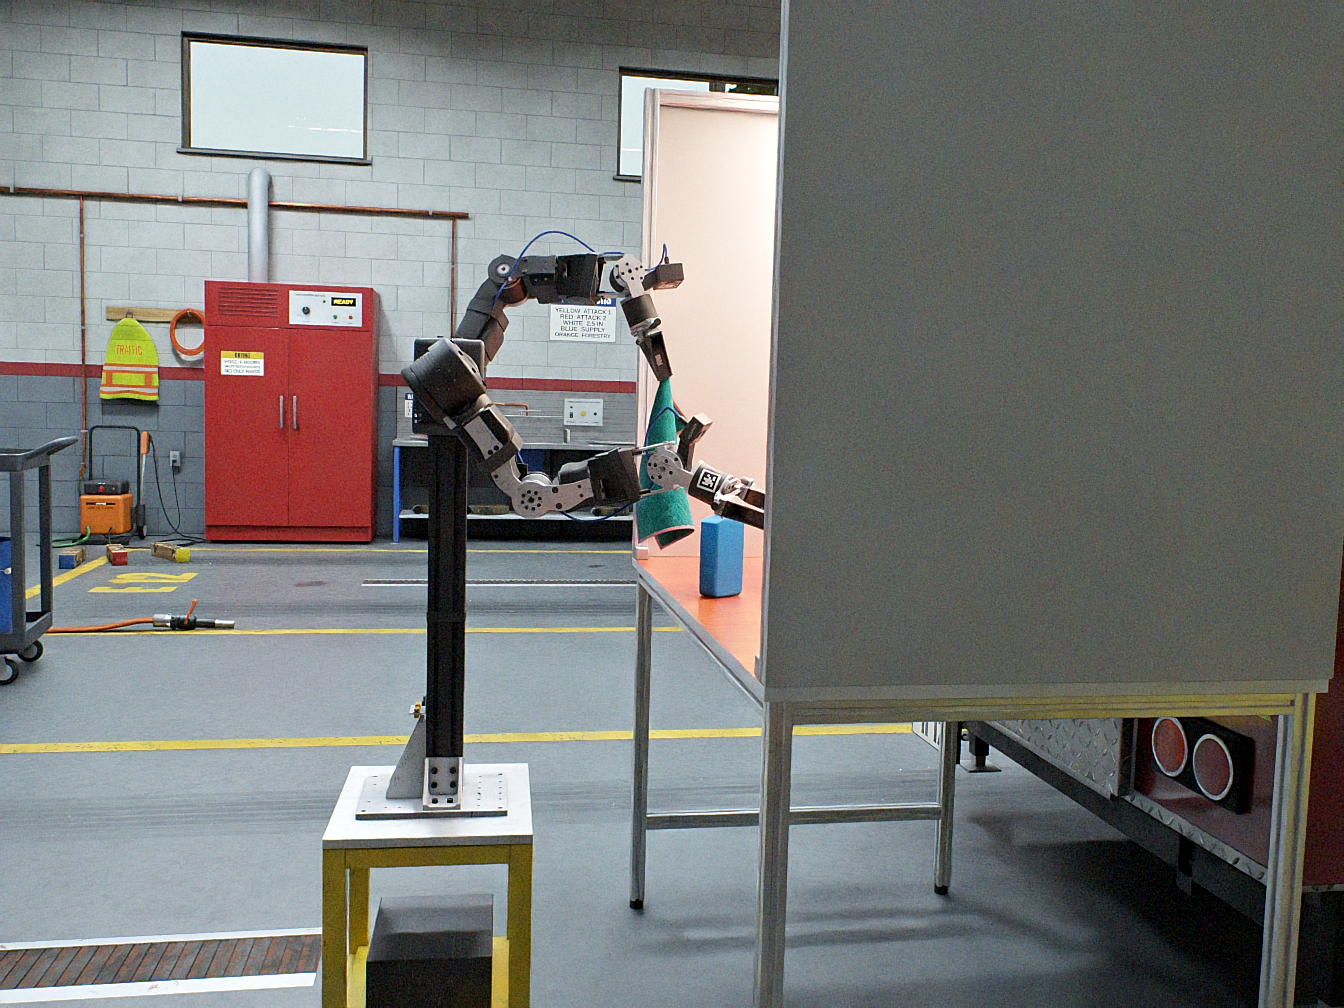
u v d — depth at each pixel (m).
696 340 2.659
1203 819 2.107
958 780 3.716
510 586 7.300
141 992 2.265
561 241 9.828
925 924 2.668
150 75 9.165
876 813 2.787
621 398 10.016
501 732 4.104
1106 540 1.529
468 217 9.679
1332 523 1.585
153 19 9.135
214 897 2.703
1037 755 2.718
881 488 1.470
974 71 1.446
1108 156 1.485
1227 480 1.552
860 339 1.449
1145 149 1.493
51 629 5.532
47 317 9.181
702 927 2.620
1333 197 1.544
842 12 1.411
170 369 9.372
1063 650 1.532
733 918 2.670
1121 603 1.541
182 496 9.469
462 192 9.654
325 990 1.824
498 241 9.737
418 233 9.620
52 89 9.052
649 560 2.614
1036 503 1.508
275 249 9.435
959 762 3.138
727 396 2.682
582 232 9.852
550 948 2.499
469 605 6.592
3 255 9.089
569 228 9.831
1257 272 1.534
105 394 9.223
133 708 4.276
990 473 1.494
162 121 9.208
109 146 9.156
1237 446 1.551
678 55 9.869
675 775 3.685
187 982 2.302
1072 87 1.469
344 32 9.389
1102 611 1.537
